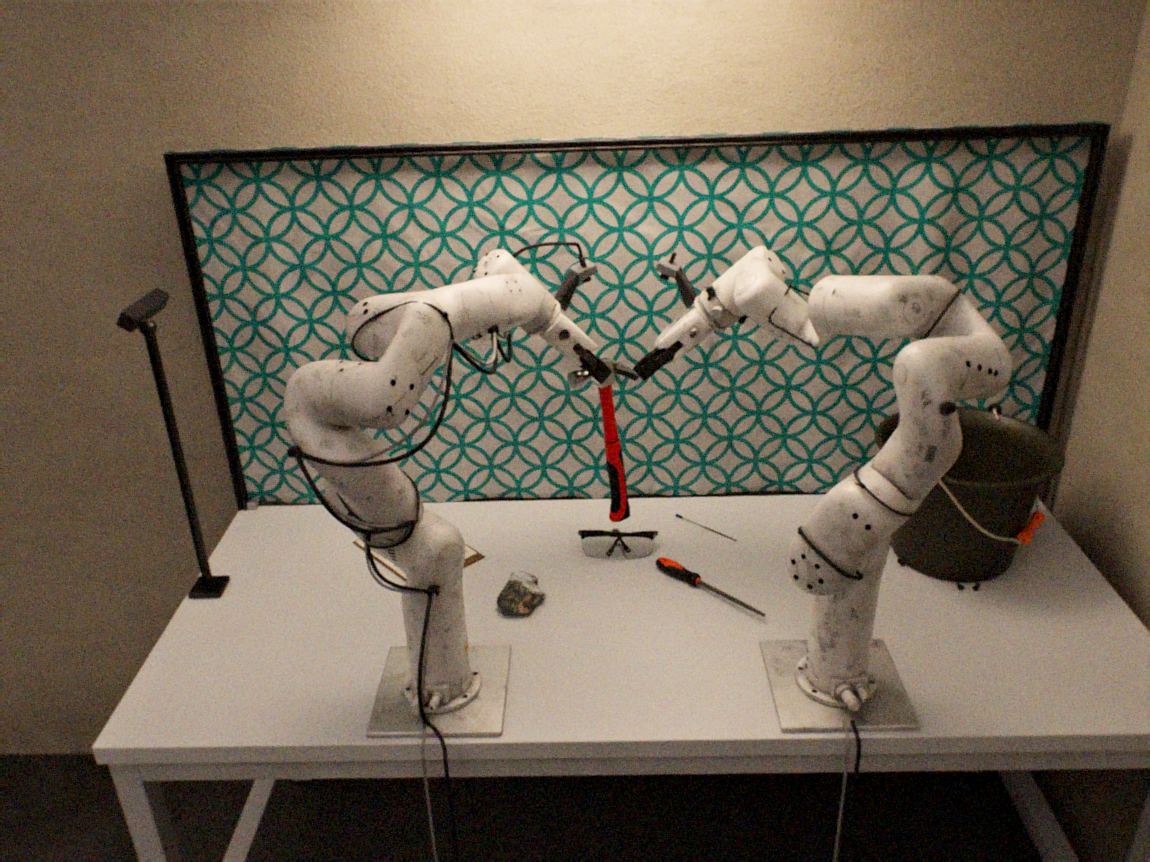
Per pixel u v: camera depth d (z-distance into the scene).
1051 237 1.853
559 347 1.635
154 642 2.371
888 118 1.791
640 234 1.859
